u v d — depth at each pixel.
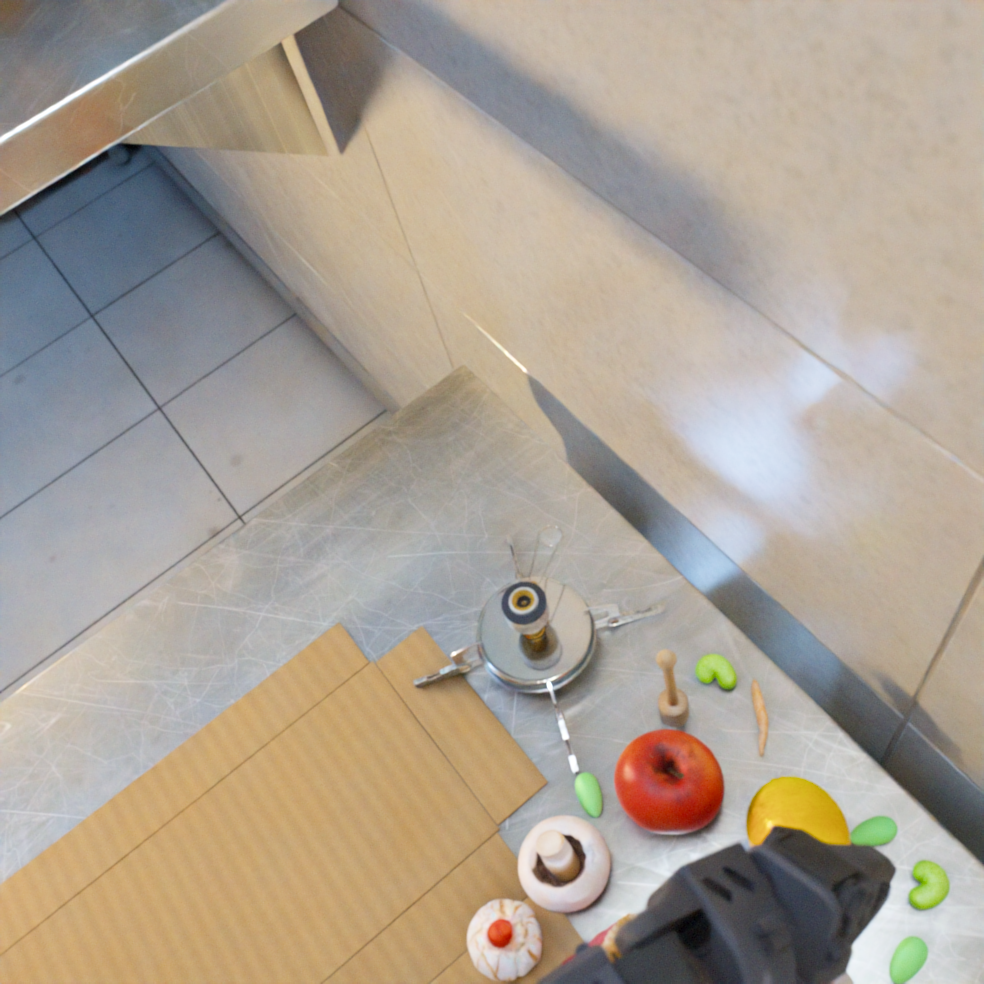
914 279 0.392
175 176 2.006
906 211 0.372
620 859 0.648
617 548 0.764
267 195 1.367
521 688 0.693
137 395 1.780
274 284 1.816
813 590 0.670
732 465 0.650
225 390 1.750
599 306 0.665
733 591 0.807
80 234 2.039
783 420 0.554
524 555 0.775
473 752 0.699
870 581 0.591
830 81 0.362
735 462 0.643
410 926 0.647
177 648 0.786
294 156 1.099
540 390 0.895
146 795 0.725
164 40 0.616
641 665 0.712
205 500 1.634
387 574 0.787
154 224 2.014
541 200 0.635
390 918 0.652
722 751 0.672
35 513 1.682
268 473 1.640
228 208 1.726
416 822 0.681
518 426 0.839
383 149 0.830
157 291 1.911
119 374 1.815
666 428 0.704
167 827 0.710
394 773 0.701
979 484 0.442
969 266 0.363
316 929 0.656
